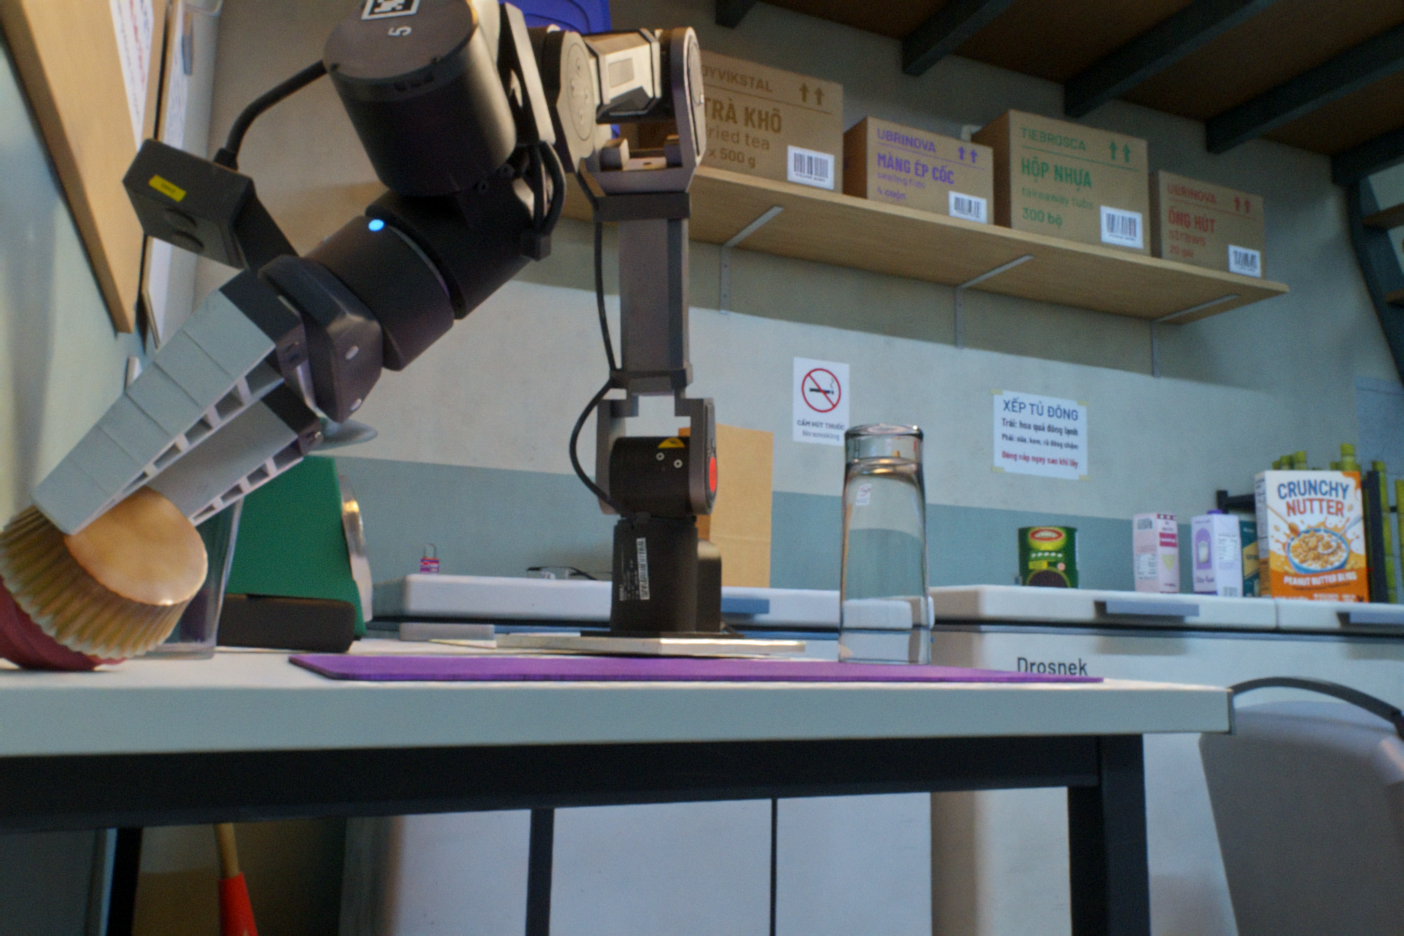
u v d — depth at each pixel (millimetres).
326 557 1121
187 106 1509
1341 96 2857
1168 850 1973
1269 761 1684
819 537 2520
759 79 2240
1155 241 2649
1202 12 2574
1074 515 2828
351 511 1138
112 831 1328
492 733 358
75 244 684
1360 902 1521
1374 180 3482
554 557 2265
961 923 1858
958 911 1867
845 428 2584
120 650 380
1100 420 2904
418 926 1490
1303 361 3246
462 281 441
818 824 1748
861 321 2642
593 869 1595
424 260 438
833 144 2292
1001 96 2909
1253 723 1729
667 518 841
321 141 2183
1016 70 2933
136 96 818
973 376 2756
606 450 804
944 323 2740
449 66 388
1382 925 1483
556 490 2285
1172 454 2991
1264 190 3273
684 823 1659
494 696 360
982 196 2441
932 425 2687
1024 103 2938
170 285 1474
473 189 429
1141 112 3109
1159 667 2019
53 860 834
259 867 1976
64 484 361
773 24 2649
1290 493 2495
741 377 2492
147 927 1896
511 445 2258
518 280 2310
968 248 2494
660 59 723
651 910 1622
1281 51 2815
